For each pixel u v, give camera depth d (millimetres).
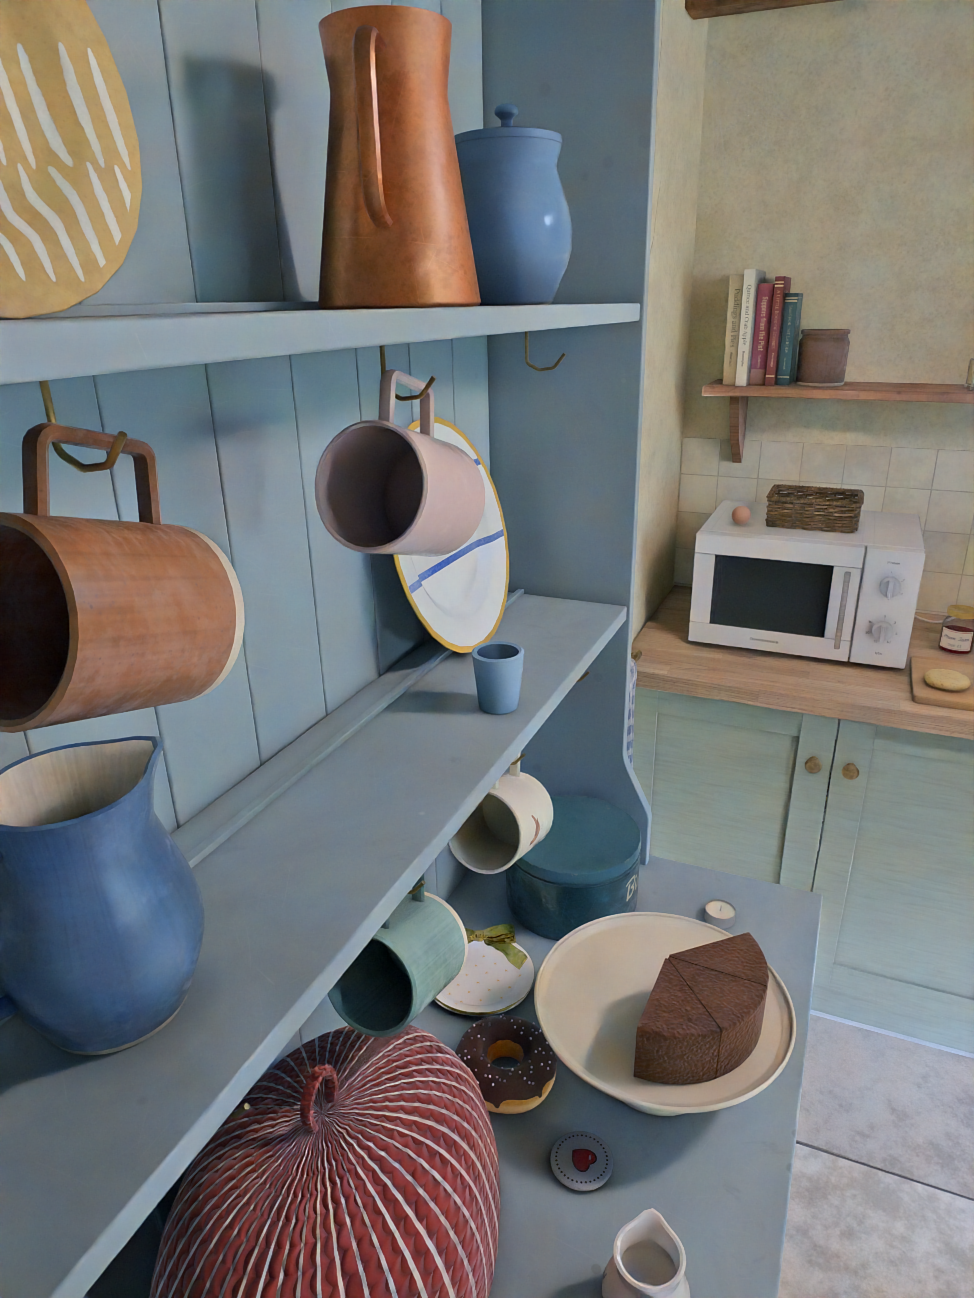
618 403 942
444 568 882
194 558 335
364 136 478
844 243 1900
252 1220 525
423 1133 593
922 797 1705
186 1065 412
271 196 603
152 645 307
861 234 1880
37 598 341
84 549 288
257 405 621
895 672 1776
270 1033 430
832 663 1826
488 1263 620
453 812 616
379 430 516
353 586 779
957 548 2022
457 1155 603
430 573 855
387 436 533
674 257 1853
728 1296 645
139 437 523
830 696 1675
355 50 462
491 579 952
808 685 1725
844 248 1904
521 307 600
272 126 593
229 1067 410
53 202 400
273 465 648
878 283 1901
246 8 553
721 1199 717
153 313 465
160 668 315
